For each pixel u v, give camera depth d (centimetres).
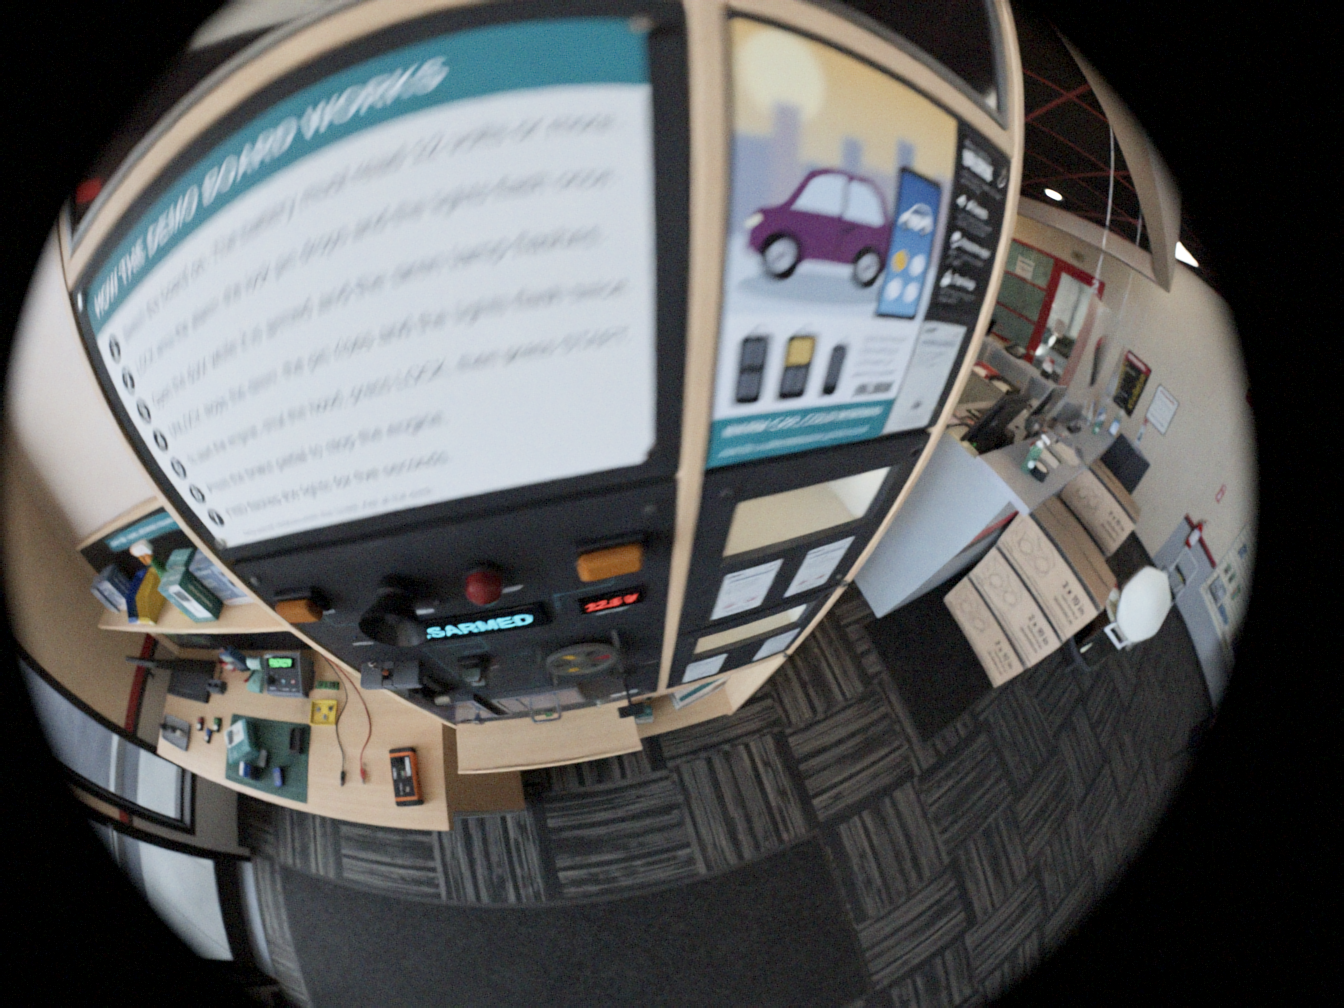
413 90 9.6
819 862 95.8
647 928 82.4
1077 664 108.1
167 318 10.5
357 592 35.5
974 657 152.3
